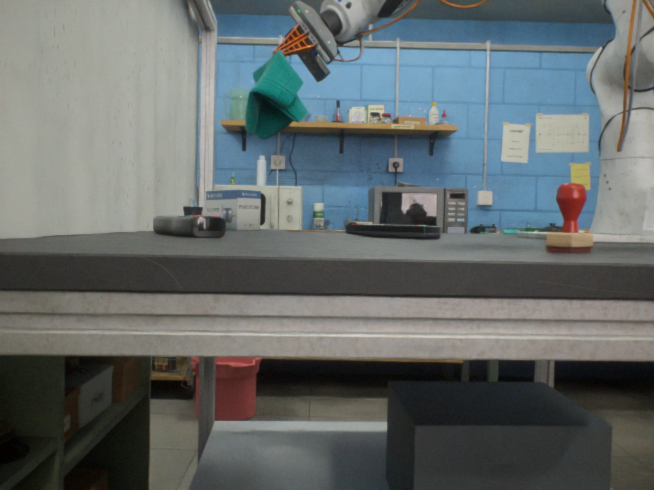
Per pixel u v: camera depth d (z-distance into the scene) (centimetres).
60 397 103.4
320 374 340.6
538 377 187.4
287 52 117.2
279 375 336.4
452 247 63.4
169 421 255.7
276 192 296.6
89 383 128.6
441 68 340.0
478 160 341.8
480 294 40.0
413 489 114.6
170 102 140.6
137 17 108.4
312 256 40.7
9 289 38.5
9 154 61.3
